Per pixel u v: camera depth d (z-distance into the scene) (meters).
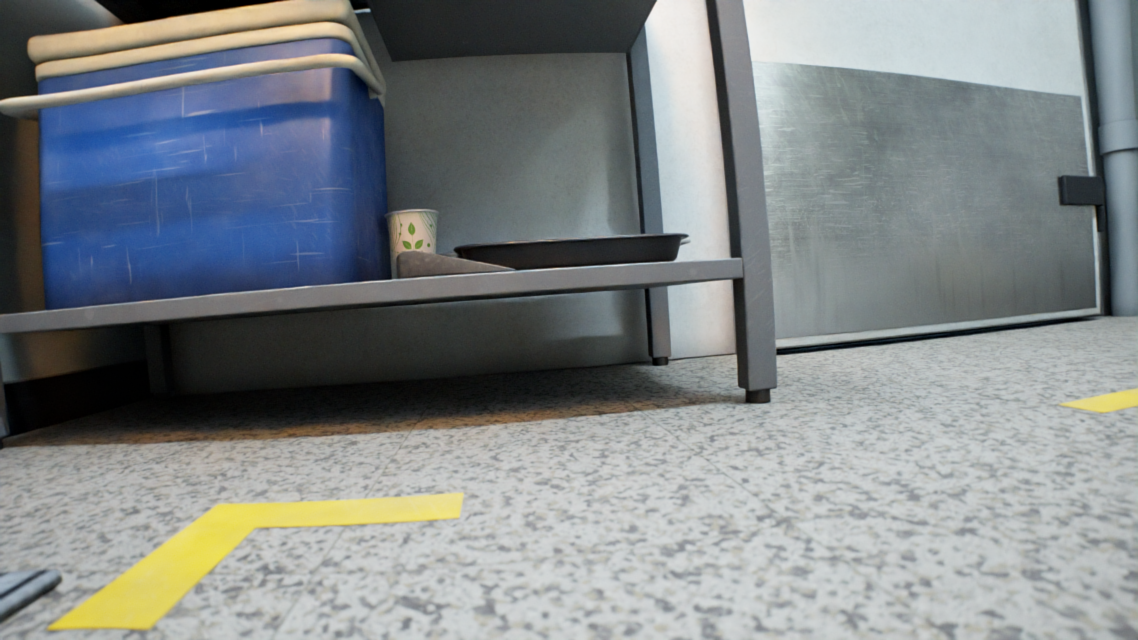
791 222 1.048
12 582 0.227
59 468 0.470
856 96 1.058
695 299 1.124
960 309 1.102
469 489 0.407
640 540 0.300
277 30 0.613
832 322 1.065
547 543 0.305
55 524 0.323
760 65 1.032
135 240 0.602
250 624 0.218
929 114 1.080
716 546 0.283
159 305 0.554
